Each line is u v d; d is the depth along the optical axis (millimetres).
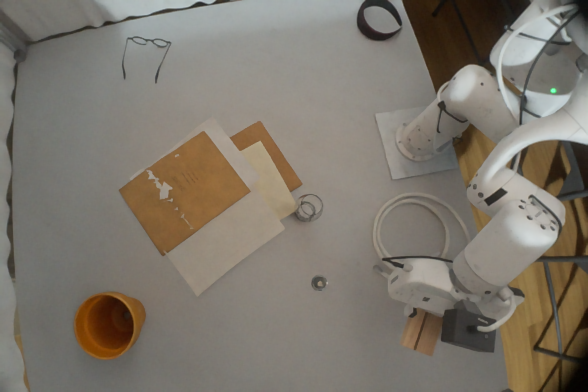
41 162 819
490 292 394
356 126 845
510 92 520
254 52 890
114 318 728
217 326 738
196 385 709
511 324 1504
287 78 873
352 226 790
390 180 815
